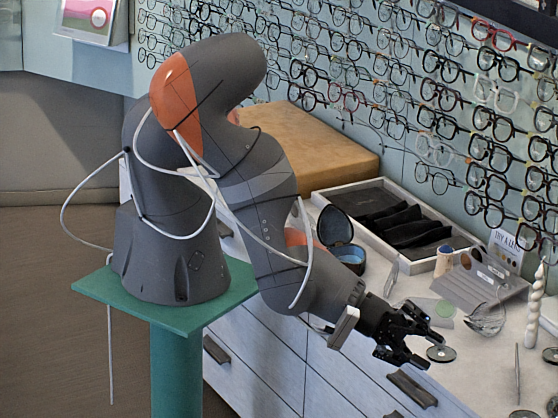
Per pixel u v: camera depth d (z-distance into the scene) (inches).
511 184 113.56
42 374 152.34
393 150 128.43
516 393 97.69
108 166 192.84
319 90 138.25
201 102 90.14
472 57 114.86
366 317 94.52
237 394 130.30
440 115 120.64
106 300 111.05
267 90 147.28
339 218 116.33
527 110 109.79
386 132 128.88
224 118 91.73
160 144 105.57
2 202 191.89
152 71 170.72
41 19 177.48
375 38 127.37
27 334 160.28
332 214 116.15
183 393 117.06
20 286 171.07
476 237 119.41
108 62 174.02
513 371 100.47
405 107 125.25
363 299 95.13
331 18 133.52
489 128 114.73
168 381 116.45
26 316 164.19
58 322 163.21
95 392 149.47
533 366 101.19
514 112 111.33
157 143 105.56
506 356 102.44
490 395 97.37
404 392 100.92
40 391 149.10
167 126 91.24
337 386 112.49
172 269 109.85
